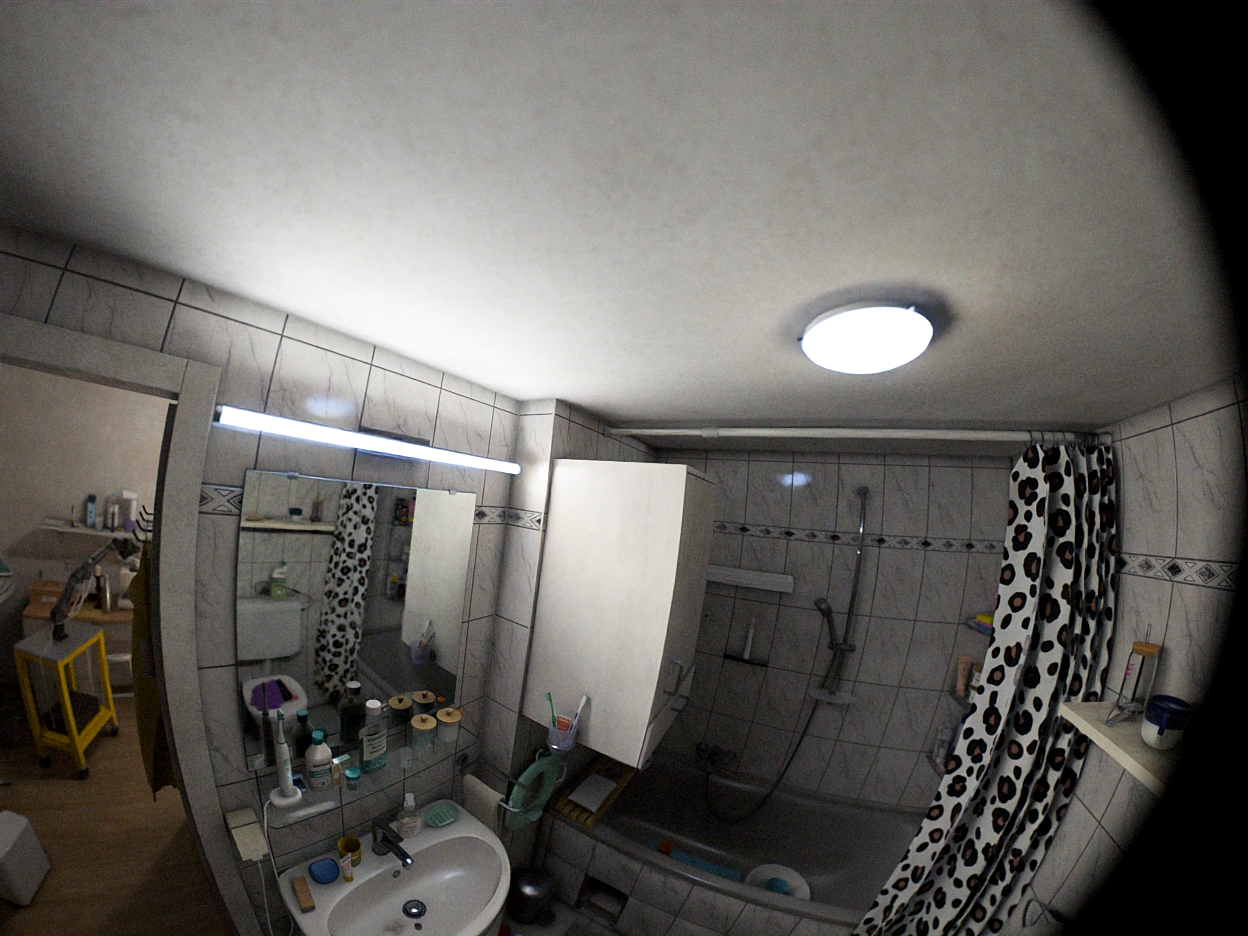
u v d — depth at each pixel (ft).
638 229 1.111
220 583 1.737
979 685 1.478
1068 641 0.909
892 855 1.846
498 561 3.665
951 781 1.299
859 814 2.598
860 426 2.853
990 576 2.515
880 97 0.392
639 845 2.983
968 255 0.654
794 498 4.553
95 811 2.087
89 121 0.462
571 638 3.112
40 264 0.877
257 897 1.358
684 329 1.784
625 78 0.580
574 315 1.829
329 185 0.987
